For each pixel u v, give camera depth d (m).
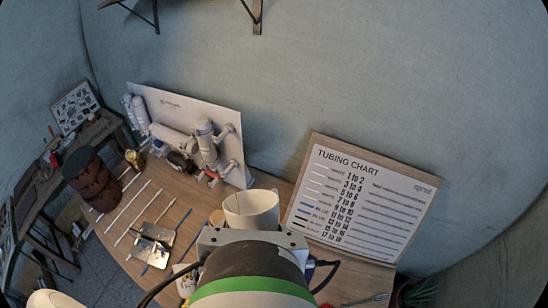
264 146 0.732
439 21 0.237
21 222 0.309
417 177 0.447
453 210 0.494
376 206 0.499
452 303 0.472
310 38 0.415
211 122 0.546
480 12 0.149
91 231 1.085
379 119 0.465
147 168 0.768
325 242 0.567
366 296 0.435
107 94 1.193
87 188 0.460
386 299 0.403
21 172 0.524
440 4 0.210
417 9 0.251
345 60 0.413
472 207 0.435
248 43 0.490
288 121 0.609
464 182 0.414
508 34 0.114
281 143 0.683
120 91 1.029
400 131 0.453
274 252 0.143
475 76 0.250
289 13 0.392
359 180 0.509
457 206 0.475
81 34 0.832
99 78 1.110
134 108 0.616
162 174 0.753
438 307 0.565
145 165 0.771
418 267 0.837
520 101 0.168
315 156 0.543
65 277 0.607
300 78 0.498
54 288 0.466
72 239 0.951
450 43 0.251
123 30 0.647
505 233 0.343
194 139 0.611
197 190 0.713
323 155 0.535
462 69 0.265
